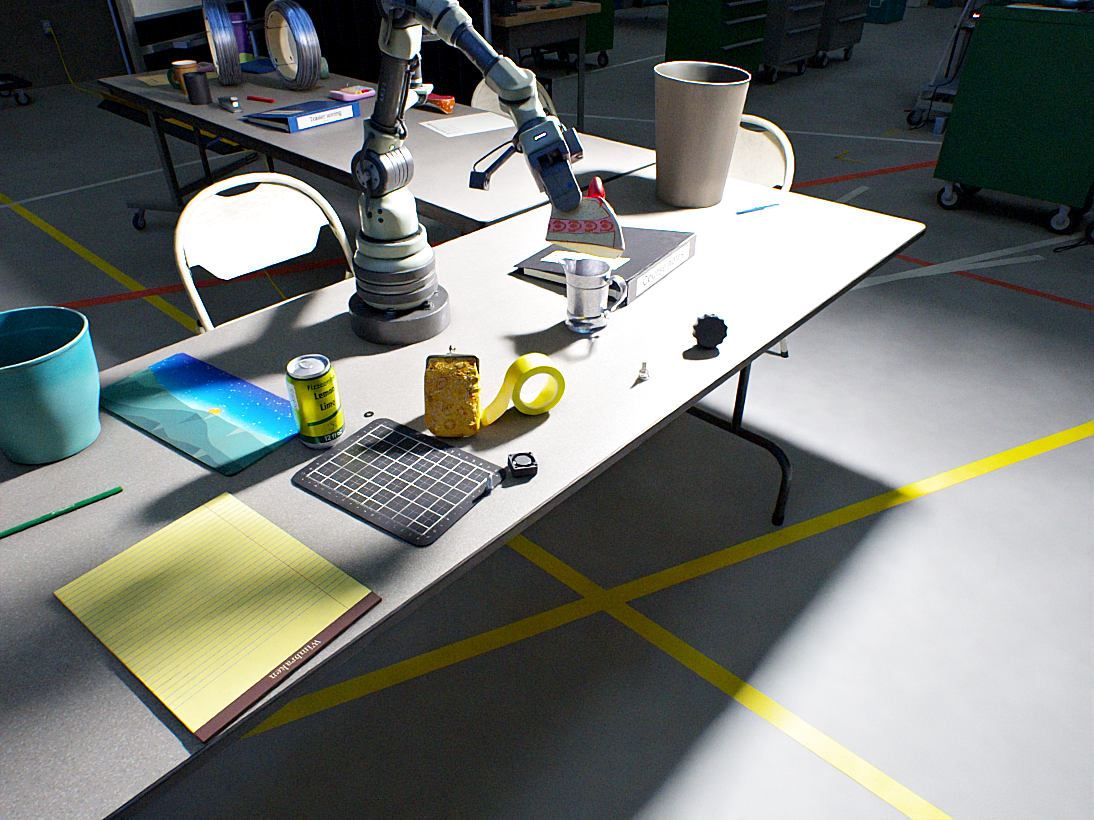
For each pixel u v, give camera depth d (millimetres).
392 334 1302
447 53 4040
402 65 1109
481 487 996
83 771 679
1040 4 3646
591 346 1310
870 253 1640
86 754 692
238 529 929
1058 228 3682
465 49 1040
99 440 1090
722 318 1279
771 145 2366
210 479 1017
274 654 776
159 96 2938
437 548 908
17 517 956
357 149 2320
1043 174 3592
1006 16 3438
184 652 778
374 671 1638
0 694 745
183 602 833
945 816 1377
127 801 657
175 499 983
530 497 984
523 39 4072
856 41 7349
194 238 1852
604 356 1281
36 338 1088
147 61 6493
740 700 1576
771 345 1337
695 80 1898
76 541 920
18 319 1070
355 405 1162
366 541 918
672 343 1317
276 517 954
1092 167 3453
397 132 1179
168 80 3171
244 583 856
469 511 962
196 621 811
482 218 1825
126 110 5751
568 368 1249
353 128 2527
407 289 1284
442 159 2230
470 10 3830
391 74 1115
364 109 2748
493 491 994
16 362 1088
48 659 779
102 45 6807
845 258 1618
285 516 956
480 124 2561
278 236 2002
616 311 1418
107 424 1123
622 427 1111
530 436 1094
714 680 1616
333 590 847
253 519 943
